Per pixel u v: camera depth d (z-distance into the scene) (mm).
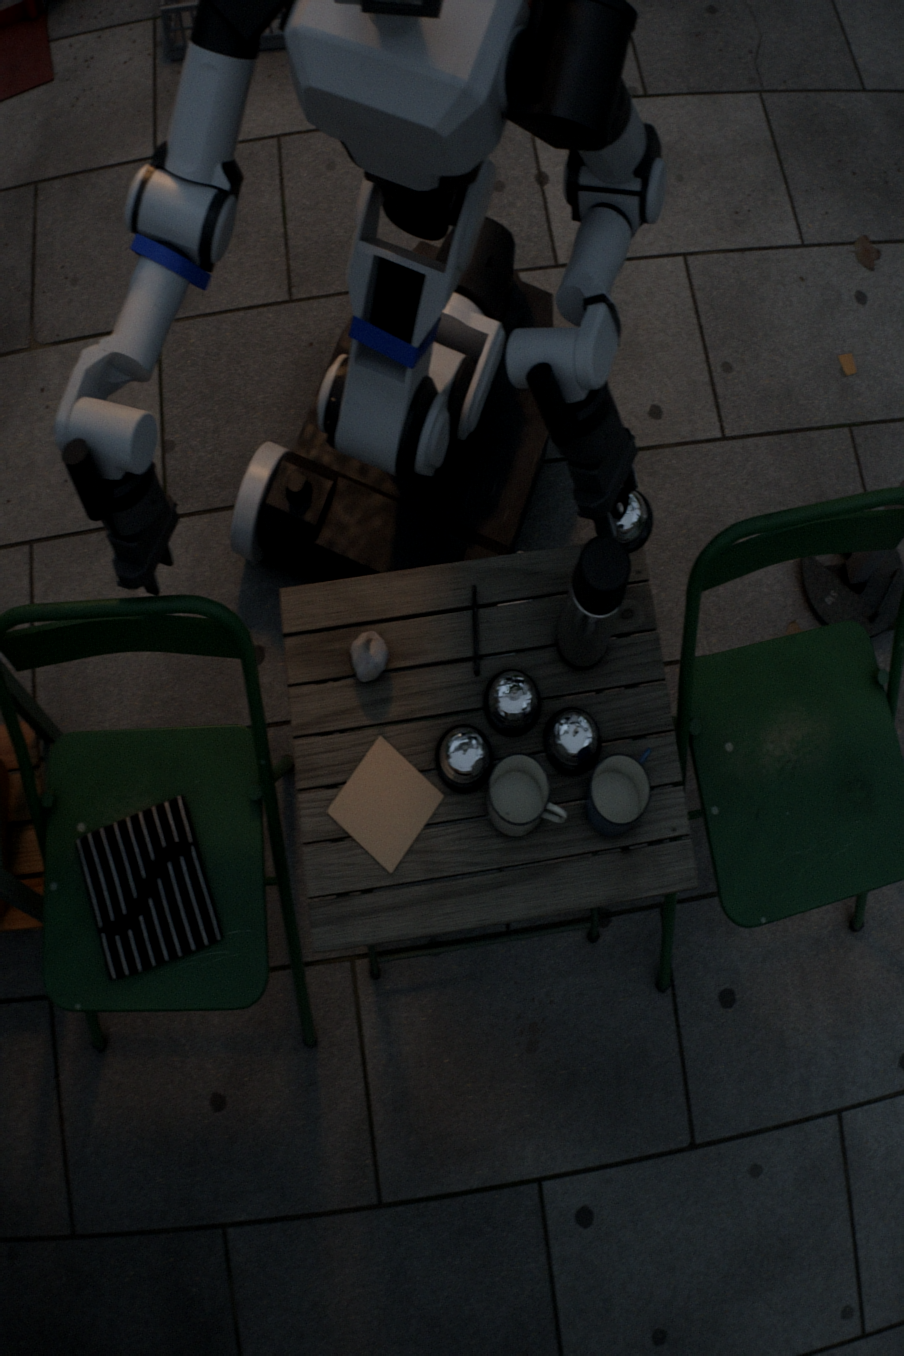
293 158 2756
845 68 2884
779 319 2672
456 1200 2179
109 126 2778
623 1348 2108
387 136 1416
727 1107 2231
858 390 2632
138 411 1435
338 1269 2140
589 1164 2201
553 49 1319
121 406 1443
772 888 1884
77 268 2671
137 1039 2241
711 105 2829
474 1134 2212
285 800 2368
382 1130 2210
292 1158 2192
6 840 2181
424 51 1318
